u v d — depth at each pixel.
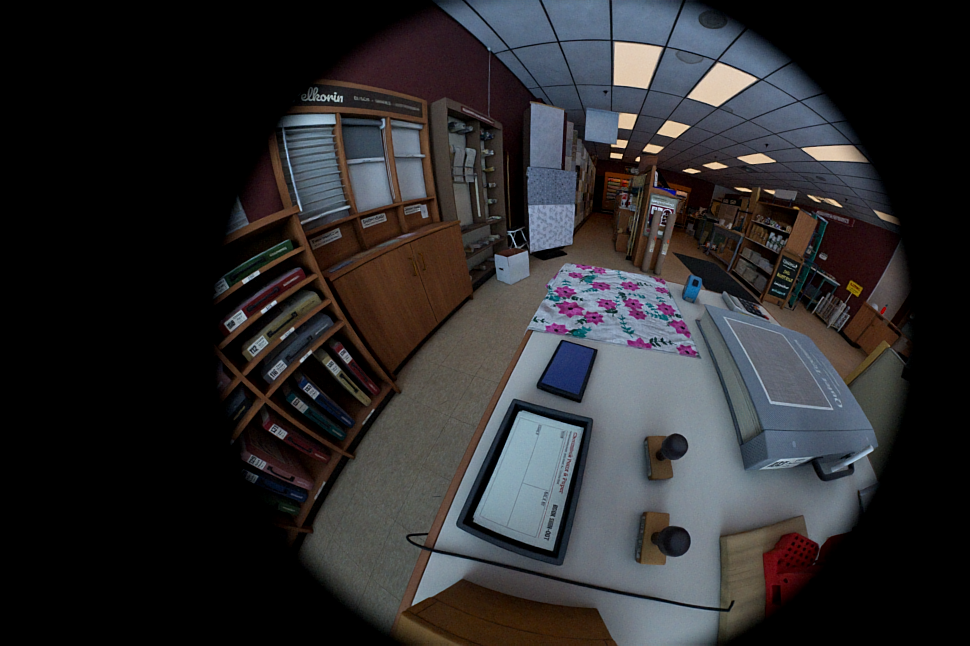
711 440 0.194
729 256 3.391
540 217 2.445
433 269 1.236
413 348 1.165
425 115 0.788
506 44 0.858
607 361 0.302
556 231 2.755
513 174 2.554
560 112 1.827
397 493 0.553
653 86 1.515
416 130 0.851
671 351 0.323
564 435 0.194
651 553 0.099
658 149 4.645
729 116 1.551
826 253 2.133
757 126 1.412
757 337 0.289
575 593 0.083
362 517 0.406
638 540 0.118
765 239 2.303
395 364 1.013
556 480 0.156
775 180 3.094
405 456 0.699
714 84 1.019
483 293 1.969
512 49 0.954
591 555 0.111
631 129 3.467
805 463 0.123
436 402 0.972
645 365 0.298
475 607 0.051
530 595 0.080
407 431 0.803
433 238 1.156
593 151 6.457
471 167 1.522
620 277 0.565
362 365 0.901
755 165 2.904
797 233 1.617
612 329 0.365
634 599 0.074
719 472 0.160
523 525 0.121
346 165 0.498
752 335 0.293
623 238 3.254
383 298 0.869
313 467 0.410
